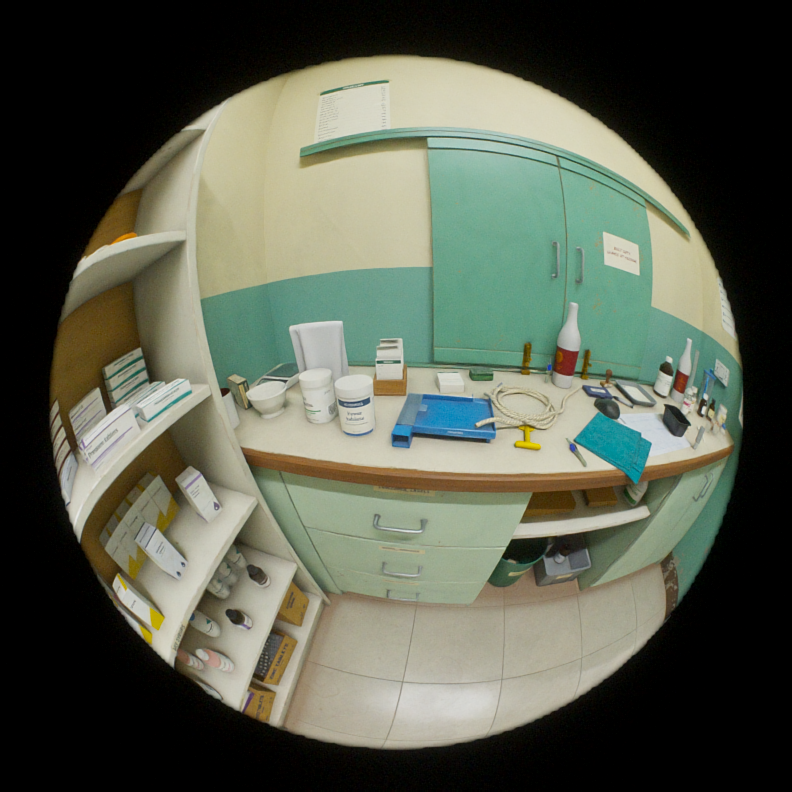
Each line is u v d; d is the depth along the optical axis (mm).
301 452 525
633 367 752
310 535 696
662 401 633
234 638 390
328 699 448
